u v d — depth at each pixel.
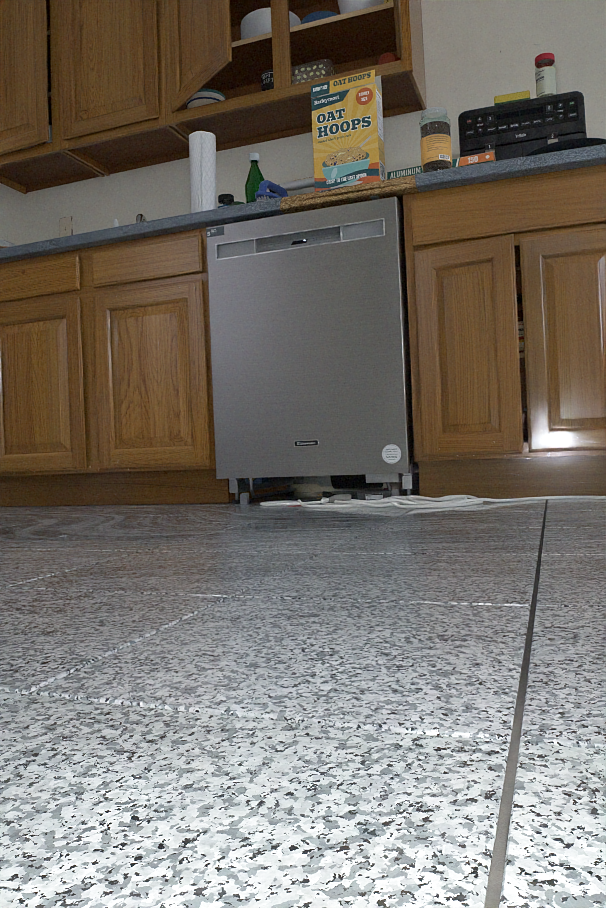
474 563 0.904
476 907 0.226
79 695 0.454
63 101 2.687
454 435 1.903
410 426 1.989
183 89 2.447
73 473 2.374
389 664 0.495
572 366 1.819
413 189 1.941
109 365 2.297
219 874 0.251
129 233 2.232
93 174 3.018
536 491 1.921
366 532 1.319
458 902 0.229
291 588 0.791
